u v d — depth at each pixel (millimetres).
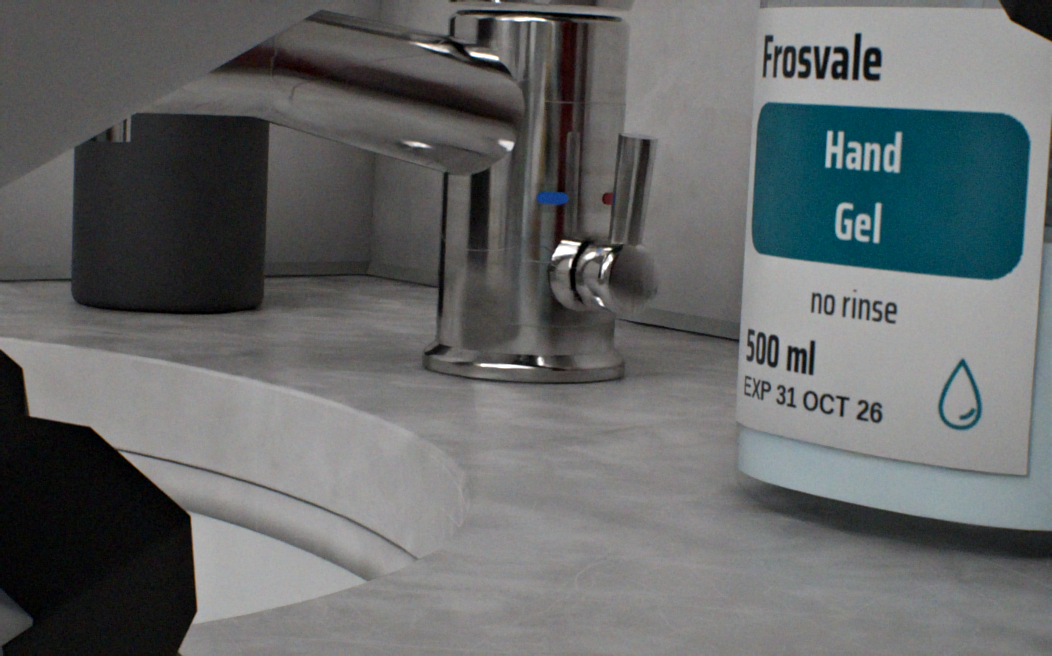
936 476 397
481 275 605
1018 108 384
